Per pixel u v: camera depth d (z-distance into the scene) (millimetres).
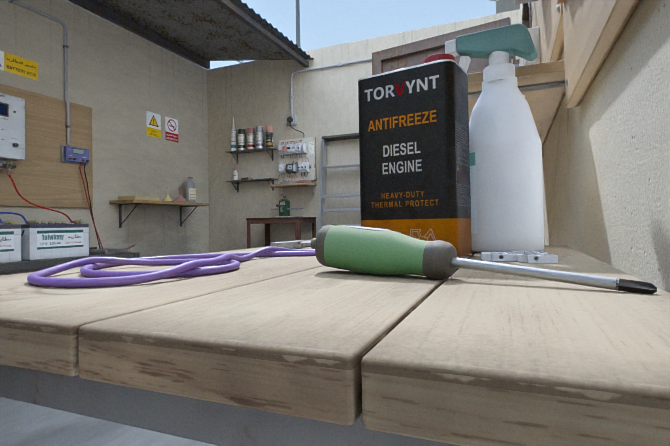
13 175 2457
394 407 110
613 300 185
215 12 2914
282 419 149
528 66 662
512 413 99
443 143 405
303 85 3686
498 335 132
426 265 256
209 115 4070
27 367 167
